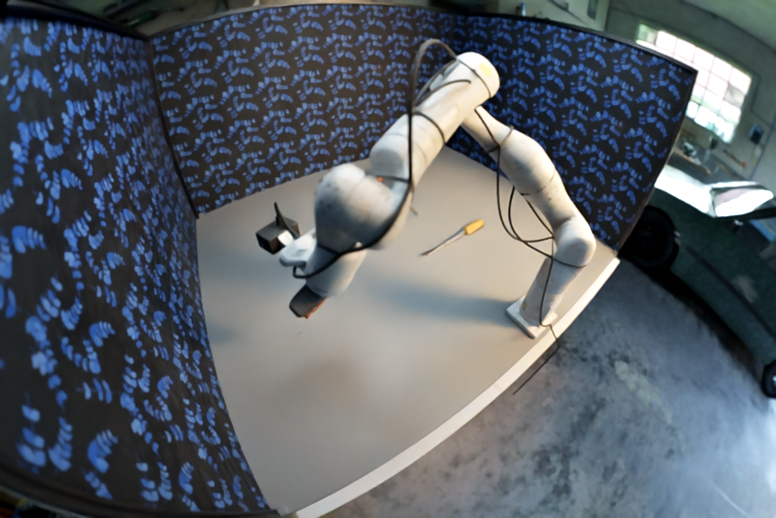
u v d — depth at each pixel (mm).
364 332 730
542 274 659
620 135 842
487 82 371
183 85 672
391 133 312
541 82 1008
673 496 761
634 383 1349
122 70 304
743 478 597
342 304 790
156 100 617
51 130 100
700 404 1154
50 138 102
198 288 749
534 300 707
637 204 904
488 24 1028
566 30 771
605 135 897
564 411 1258
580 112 938
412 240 1010
